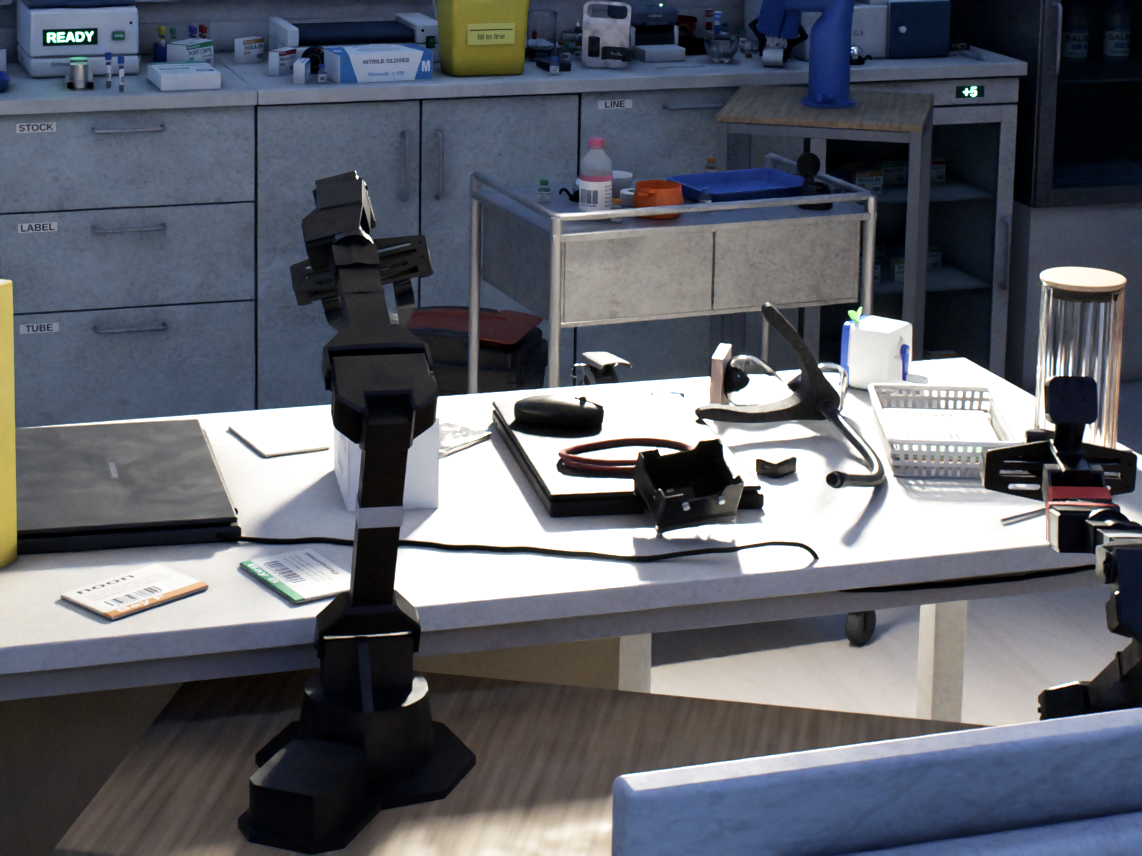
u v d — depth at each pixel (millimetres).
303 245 5816
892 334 3307
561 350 6043
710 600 2641
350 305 2403
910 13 6277
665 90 6016
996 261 6348
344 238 2482
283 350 5842
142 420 3173
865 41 6269
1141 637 2013
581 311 4452
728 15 6664
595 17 6557
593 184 4493
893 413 3151
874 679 4597
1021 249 6466
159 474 2870
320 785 2293
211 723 2553
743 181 4838
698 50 6316
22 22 5959
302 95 5738
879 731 2551
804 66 6154
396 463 2301
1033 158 6392
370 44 6041
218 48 6281
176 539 2717
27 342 5665
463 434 3103
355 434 2300
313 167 5794
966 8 6709
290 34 6029
